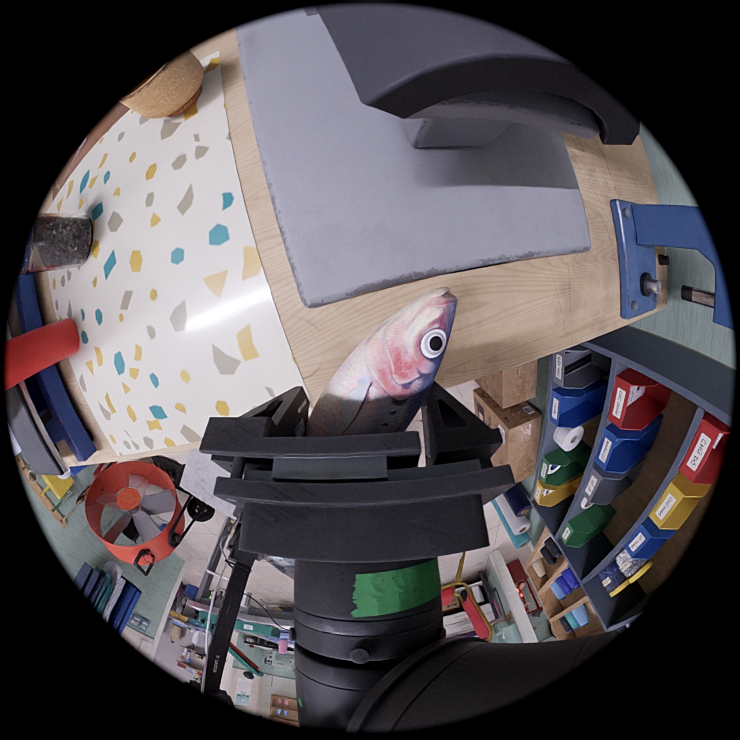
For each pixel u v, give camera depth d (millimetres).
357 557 57
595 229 173
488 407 962
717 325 109
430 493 66
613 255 183
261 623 576
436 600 56
